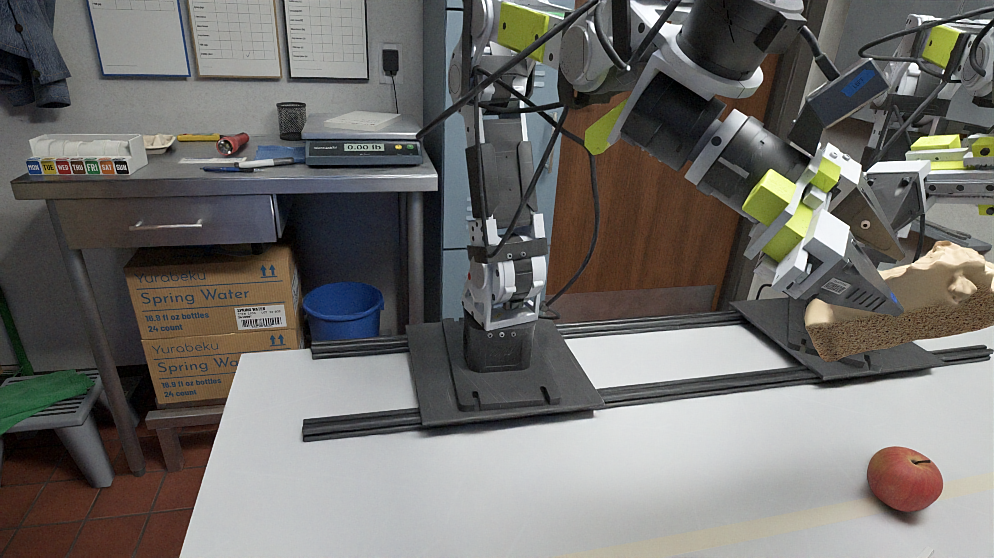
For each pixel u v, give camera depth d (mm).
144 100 1540
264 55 1539
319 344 785
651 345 865
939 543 543
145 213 1223
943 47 588
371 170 1326
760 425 700
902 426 711
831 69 341
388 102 1694
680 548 527
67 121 1518
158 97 1545
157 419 1500
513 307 676
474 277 675
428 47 1514
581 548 523
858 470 634
